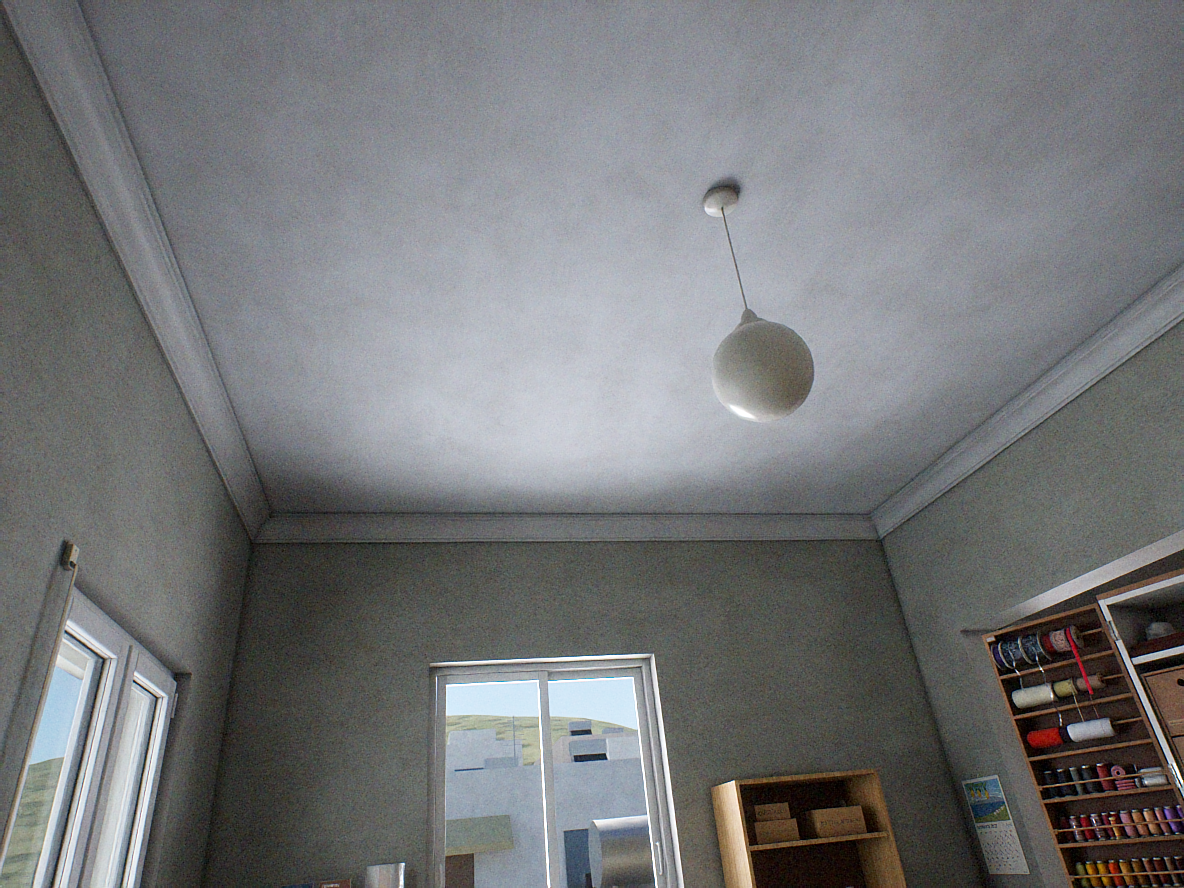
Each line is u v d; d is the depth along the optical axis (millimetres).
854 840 3473
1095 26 1768
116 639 2092
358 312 2404
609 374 2845
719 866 3311
